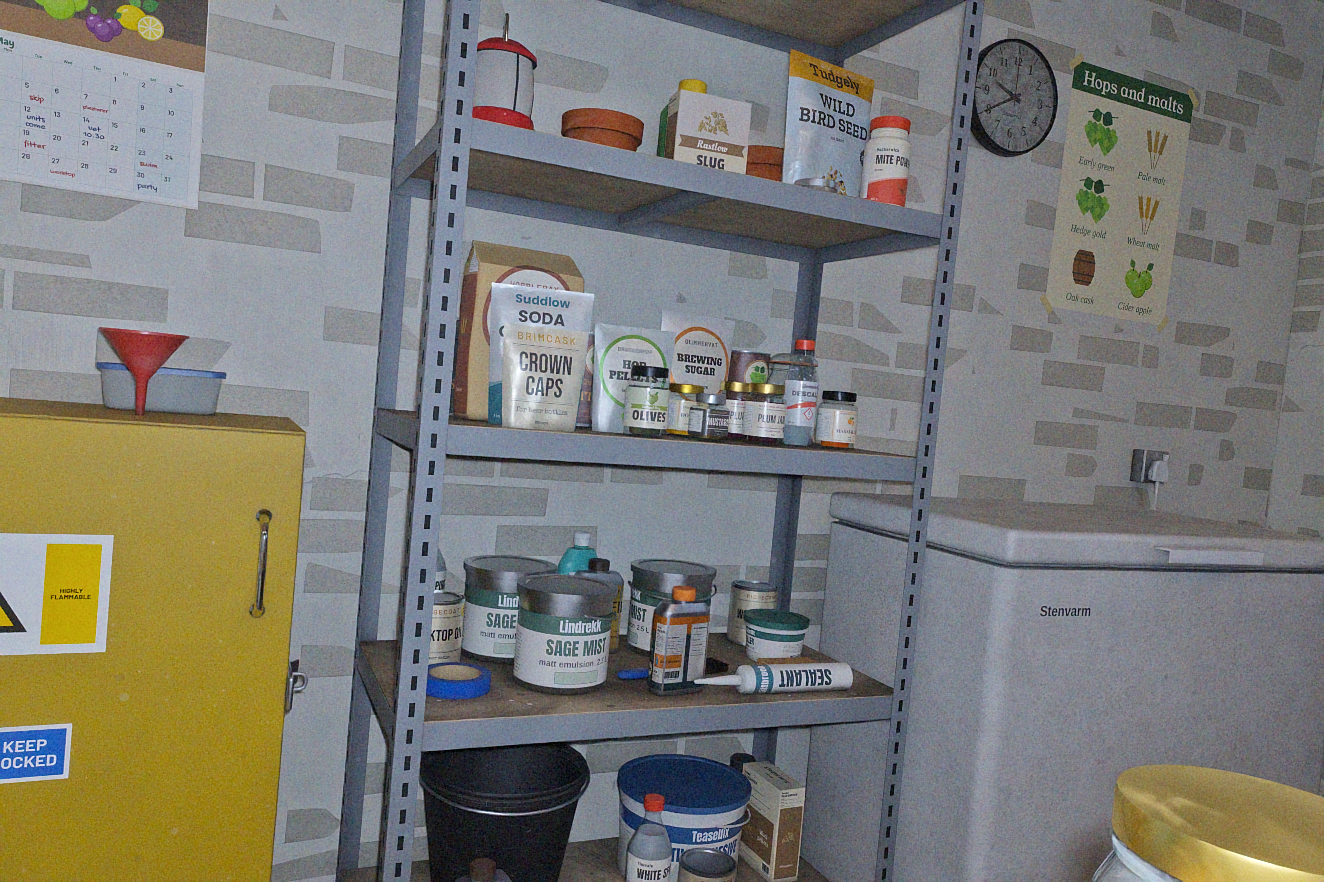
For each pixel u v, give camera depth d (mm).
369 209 1714
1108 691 1698
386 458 1753
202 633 1286
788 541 2116
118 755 1257
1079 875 1704
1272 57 2642
